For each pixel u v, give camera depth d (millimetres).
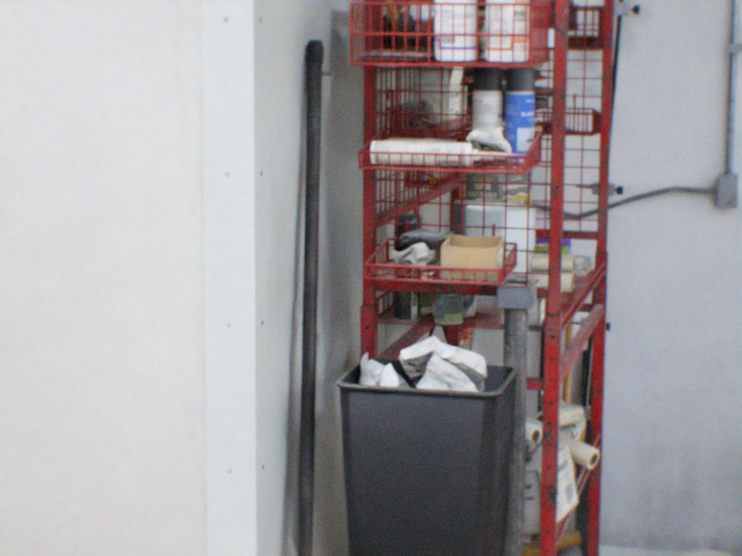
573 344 3984
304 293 3464
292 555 3581
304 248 3472
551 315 3567
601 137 4493
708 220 5117
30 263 3331
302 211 3536
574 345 3972
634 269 5199
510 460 3570
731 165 5042
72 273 3311
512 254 3535
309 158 3470
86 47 3227
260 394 3280
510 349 3532
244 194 3187
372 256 3498
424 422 3309
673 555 5306
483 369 3385
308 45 3483
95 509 3382
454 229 3977
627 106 5124
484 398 3267
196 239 3233
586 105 5155
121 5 3195
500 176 4213
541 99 4281
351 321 3999
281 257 3399
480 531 3331
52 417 3373
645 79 5097
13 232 3329
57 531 3412
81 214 3286
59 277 3320
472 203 3968
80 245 3297
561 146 3508
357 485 3375
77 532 3401
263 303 3272
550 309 3569
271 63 3271
